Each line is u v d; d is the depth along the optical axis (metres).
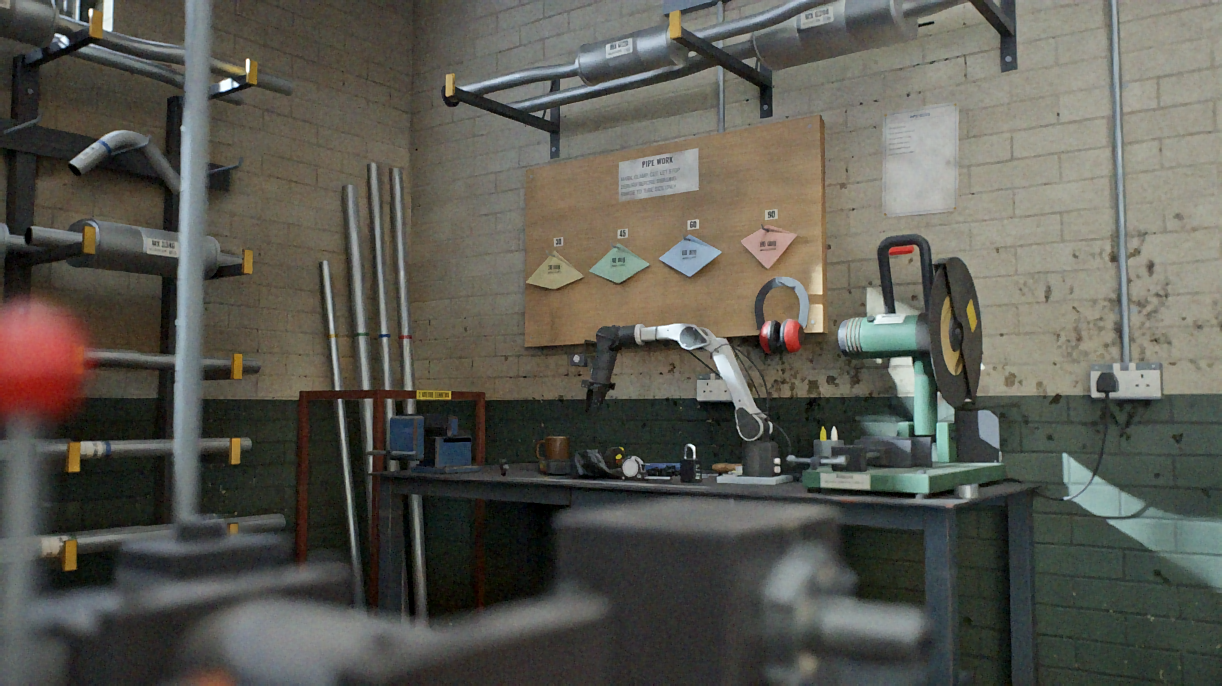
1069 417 2.481
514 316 3.585
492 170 3.688
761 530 0.631
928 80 2.739
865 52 2.851
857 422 2.805
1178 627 2.319
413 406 3.719
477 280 3.703
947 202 2.687
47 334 0.327
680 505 0.749
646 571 0.637
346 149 3.694
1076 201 2.499
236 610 0.534
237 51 3.342
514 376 3.569
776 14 2.569
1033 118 2.571
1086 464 2.453
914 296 2.729
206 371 2.930
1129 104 2.440
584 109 3.447
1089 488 2.446
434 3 3.923
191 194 1.136
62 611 0.600
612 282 3.252
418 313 3.879
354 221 3.625
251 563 0.843
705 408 3.098
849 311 2.837
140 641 0.501
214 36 3.275
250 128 3.370
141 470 3.017
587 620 0.484
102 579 2.909
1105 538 2.419
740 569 0.607
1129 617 2.379
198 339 1.131
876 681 2.521
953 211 2.676
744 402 2.560
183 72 3.181
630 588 0.643
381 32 3.854
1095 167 2.478
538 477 2.733
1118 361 2.423
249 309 3.338
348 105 3.710
